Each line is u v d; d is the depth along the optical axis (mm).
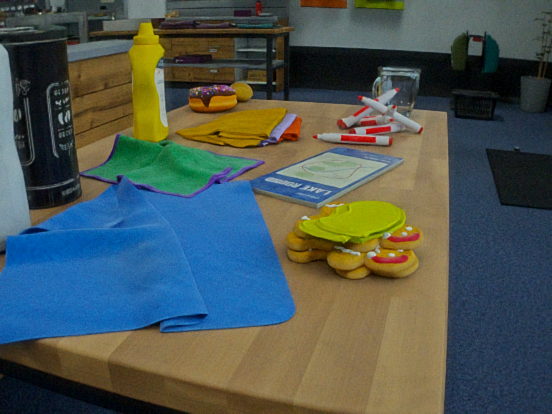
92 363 341
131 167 723
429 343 351
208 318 380
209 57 4667
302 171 696
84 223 537
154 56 820
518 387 1357
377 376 320
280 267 455
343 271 439
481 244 2232
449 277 1962
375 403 296
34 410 1271
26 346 358
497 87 5686
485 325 1651
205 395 319
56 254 465
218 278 436
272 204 600
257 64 4341
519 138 4098
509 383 1375
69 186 600
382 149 827
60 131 574
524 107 5272
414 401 297
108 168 721
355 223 452
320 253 469
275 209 586
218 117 1055
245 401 311
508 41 5483
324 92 6072
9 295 402
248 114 949
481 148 3770
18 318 371
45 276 434
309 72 6278
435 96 5933
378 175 698
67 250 469
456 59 5115
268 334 364
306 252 466
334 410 294
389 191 642
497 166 3319
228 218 557
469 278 1951
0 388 1341
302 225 452
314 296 412
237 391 311
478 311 1732
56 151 575
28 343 356
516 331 1611
